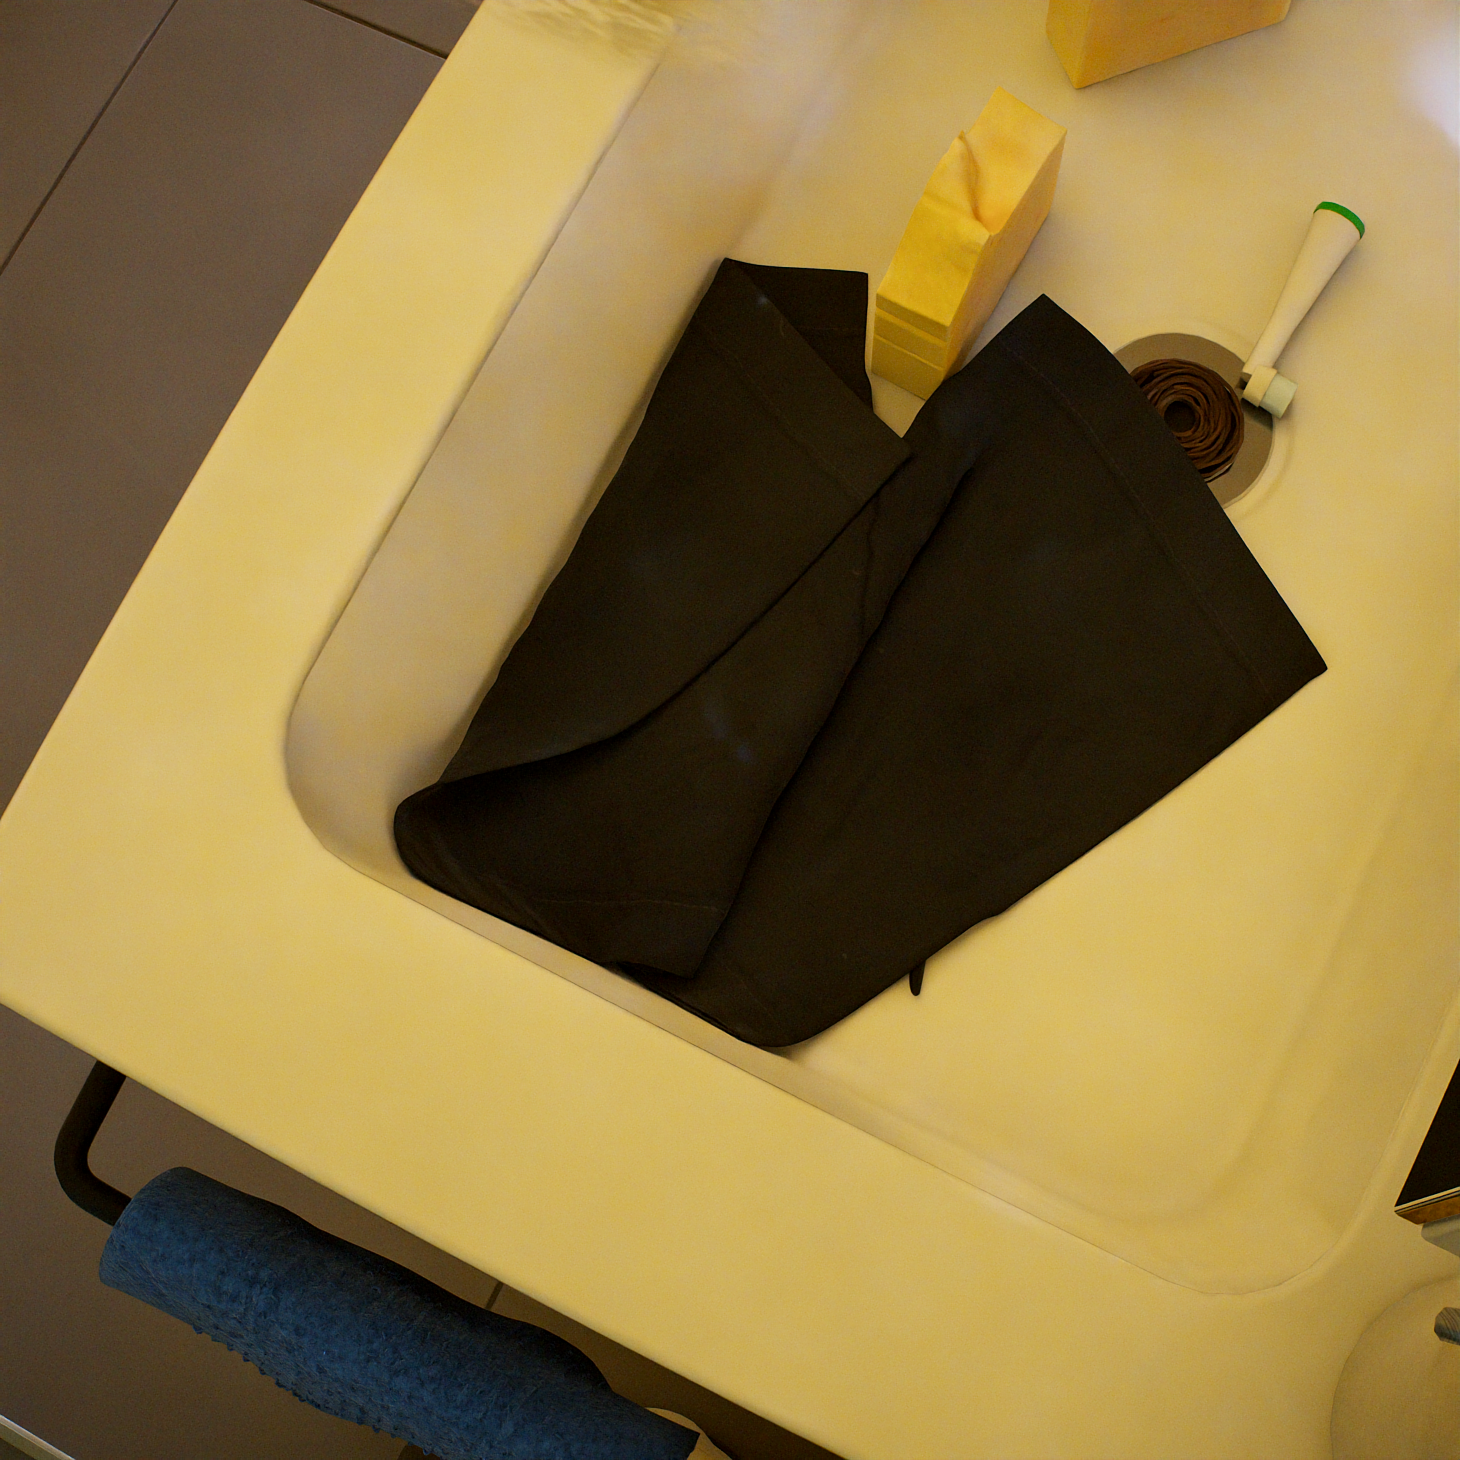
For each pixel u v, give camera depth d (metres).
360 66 1.644
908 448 0.760
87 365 1.596
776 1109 0.619
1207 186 0.802
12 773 1.529
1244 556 0.767
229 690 0.650
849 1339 0.604
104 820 0.643
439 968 0.630
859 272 0.796
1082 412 0.776
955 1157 0.673
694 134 0.736
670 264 0.759
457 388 0.670
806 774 0.756
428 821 0.730
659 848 0.737
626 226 0.720
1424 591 0.766
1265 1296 0.603
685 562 0.767
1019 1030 0.737
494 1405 0.674
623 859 0.741
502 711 0.748
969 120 0.811
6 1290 1.449
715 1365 0.604
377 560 0.665
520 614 0.762
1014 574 0.764
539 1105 0.621
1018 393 0.773
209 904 0.636
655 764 0.748
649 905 0.731
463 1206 0.615
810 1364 0.603
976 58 0.817
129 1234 0.687
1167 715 0.756
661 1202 0.614
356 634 0.671
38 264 1.616
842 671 0.750
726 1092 0.620
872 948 0.739
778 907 0.746
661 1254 0.611
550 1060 0.624
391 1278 0.710
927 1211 0.611
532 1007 0.627
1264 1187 0.686
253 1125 0.622
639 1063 0.623
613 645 0.759
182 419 1.584
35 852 0.641
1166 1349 0.601
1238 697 0.757
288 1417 1.426
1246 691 0.757
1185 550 0.768
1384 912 0.709
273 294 1.603
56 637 1.550
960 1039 0.736
